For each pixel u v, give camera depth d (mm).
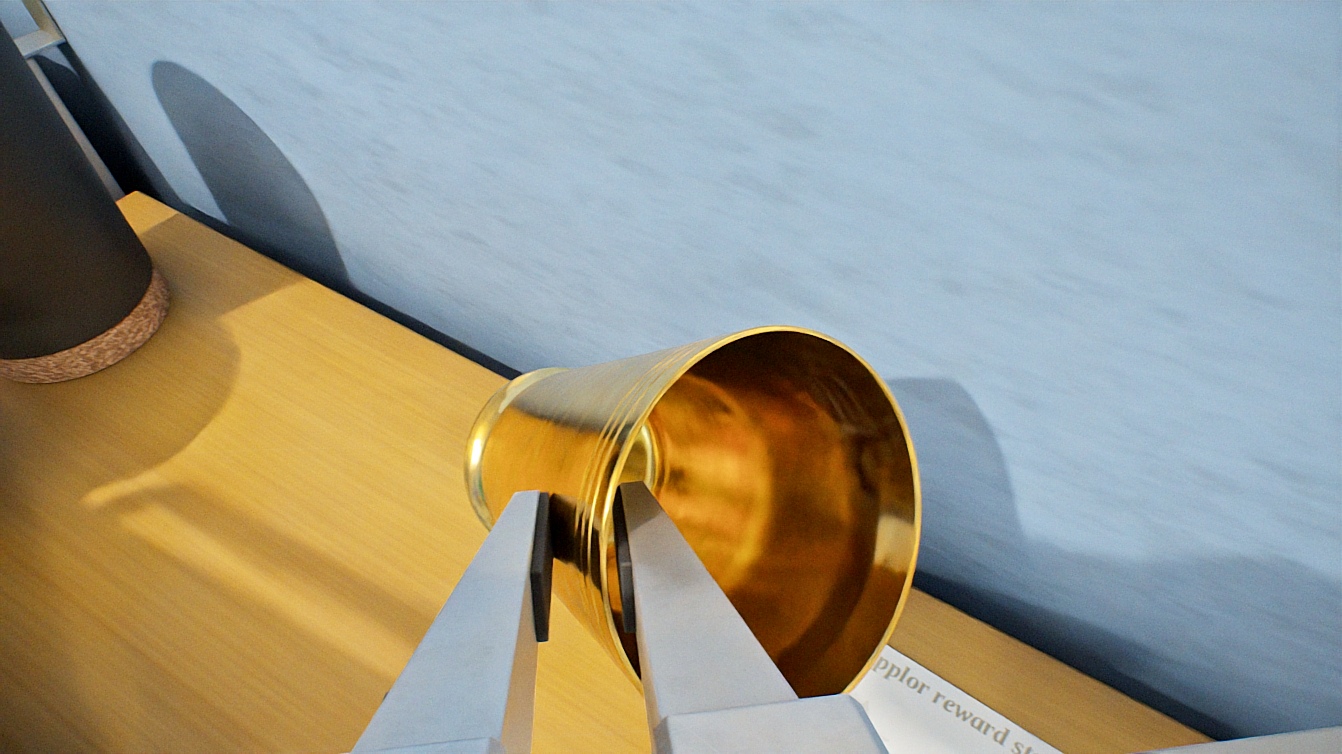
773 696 76
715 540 200
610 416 130
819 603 164
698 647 85
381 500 280
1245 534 198
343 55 247
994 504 242
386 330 333
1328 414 163
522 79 214
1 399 298
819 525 175
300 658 242
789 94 174
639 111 201
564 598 144
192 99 320
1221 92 131
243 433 295
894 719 240
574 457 135
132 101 351
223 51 282
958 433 227
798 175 189
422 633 250
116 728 226
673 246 232
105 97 363
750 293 229
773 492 189
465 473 215
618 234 241
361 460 290
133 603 250
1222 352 165
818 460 175
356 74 251
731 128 189
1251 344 161
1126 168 148
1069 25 136
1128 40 133
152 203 377
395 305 364
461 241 292
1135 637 254
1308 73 123
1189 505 201
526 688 96
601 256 254
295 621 250
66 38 339
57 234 266
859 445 162
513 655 86
